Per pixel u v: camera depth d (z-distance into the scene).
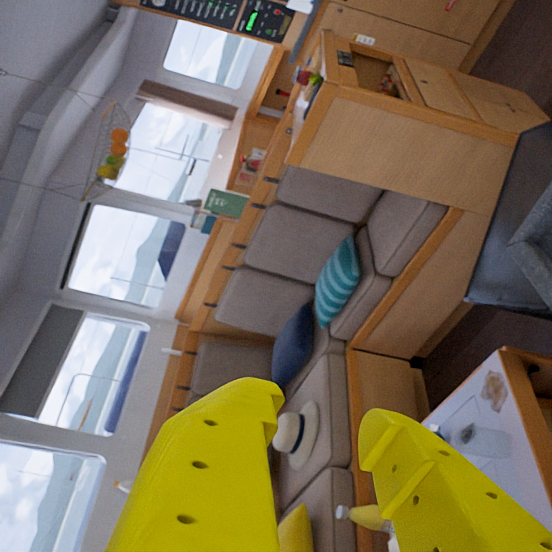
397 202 2.522
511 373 1.510
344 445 2.330
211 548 0.057
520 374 1.517
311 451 2.428
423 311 2.605
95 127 3.819
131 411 3.094
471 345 2.522
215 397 0.086
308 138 2.052
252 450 0.076
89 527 2.534
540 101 2.670
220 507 0.063
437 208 2.266
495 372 1.546
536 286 0.499
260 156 3.830
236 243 3.038
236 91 4.420
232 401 0.086
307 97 2.181
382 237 2.546
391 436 0.097
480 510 0.077
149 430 3.017
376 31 3.416
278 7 3.609
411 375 2.811
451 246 2.359
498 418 1.465
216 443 0.075
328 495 2.140
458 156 2.088
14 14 2.444
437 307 2.587
